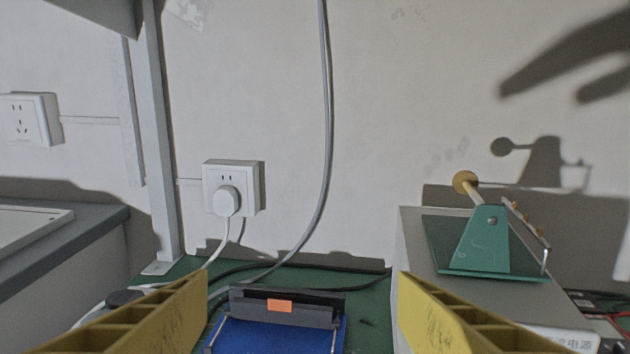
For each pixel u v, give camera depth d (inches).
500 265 12.99
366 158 23.03
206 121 23.91
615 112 20.19
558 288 12.74
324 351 17.86
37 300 19.89
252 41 22.00
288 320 19.46
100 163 26.01
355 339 19.06
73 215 24.09
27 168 27.06
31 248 20.54
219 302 21.43
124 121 24.17
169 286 4.84
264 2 21.26
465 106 21.27
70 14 23.19
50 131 24.71
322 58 20.88
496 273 13.02
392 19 20.51
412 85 21.37
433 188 22.95
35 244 20.97
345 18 20.86
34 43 24.12
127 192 26.37
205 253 26.89
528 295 12.36
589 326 10.97
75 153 26.08
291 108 22.82
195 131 24.22
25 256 19.73
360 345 18.67
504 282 13.06
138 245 27.58
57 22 23.47
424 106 21.61
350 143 22.91
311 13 21.05
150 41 21.87
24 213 23.53
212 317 20.57
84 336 3.40
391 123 22.18
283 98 22.72
